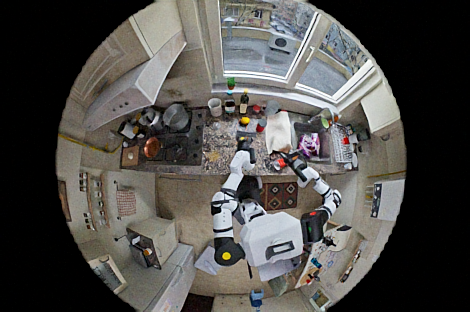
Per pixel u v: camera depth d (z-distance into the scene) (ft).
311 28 0.477
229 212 1.735
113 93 0.514
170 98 2.606
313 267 2.695
